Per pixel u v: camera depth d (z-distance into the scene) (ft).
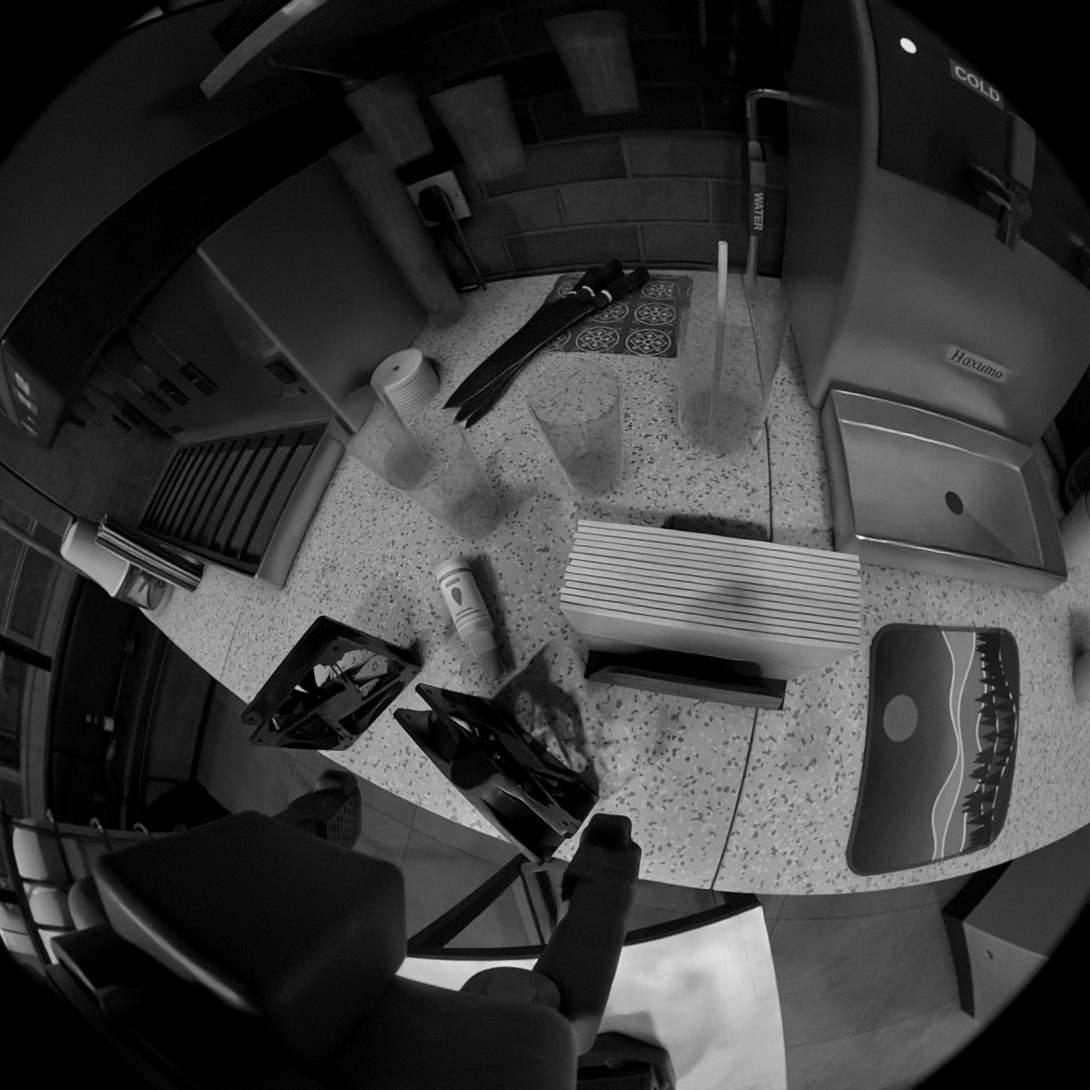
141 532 1.967
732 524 1.062
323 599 1.364
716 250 1.510
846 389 0.972
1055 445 0.608
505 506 1.300
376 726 1.106
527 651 1.083
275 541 1.389
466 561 1.175
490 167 1.369
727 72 0.631
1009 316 0.390
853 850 0.594
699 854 0.738
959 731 0.592
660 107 0.905
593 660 1.004
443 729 0.680
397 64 0.750
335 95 0.915
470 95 0.986
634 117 0.987
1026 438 0.629
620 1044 0.751
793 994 1.648
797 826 0.688
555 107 1.015
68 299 0.401
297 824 0.319
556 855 0.830
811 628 0.536
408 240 1.855
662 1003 0.875
